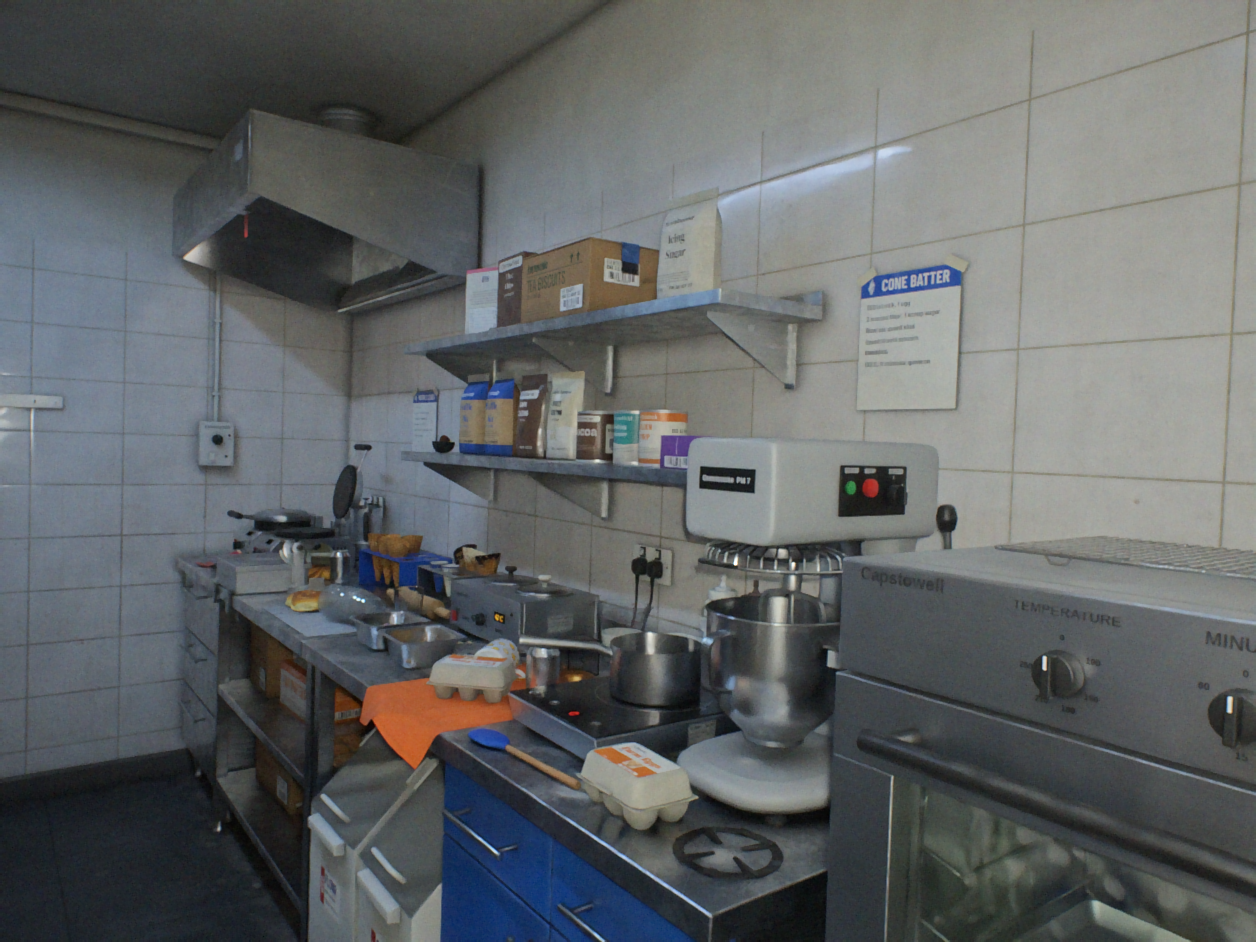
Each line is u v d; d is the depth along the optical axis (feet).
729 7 6.453
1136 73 4.175
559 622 6.939
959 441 4.907
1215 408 3.895
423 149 10.880
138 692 11.440
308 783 7.232
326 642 7.072
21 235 10.483
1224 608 2.180
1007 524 4.674
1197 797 2.095
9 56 9.248
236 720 10.256
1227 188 3.866
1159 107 4.092
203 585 10.154
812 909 3.527
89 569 11.051
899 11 5.258
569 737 4.603
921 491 4.510
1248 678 2.020
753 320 5.634
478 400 8.278
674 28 6.963
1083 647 2.321
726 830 3.833
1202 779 2.088
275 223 11.997
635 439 6.228
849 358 5.532
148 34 8.621
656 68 7.143
